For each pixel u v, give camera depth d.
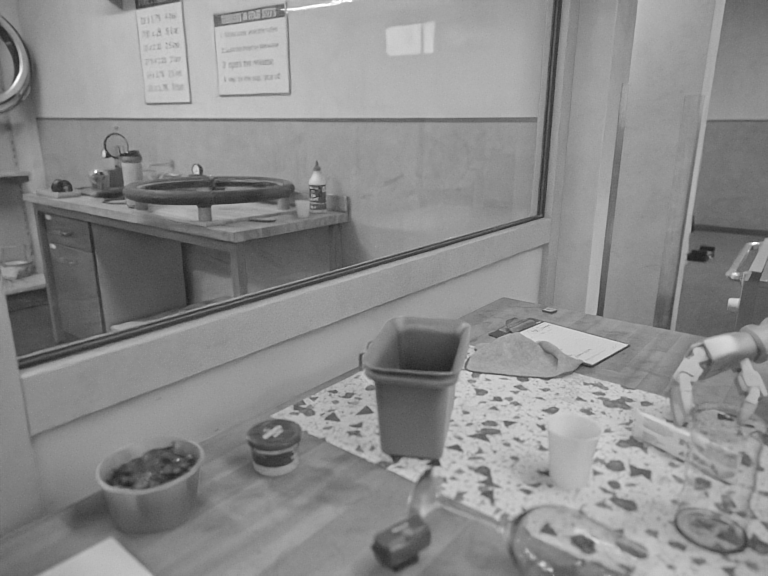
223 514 0.685
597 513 0.687
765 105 6.354
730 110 6.557
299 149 2.678
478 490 0.728
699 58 2.732
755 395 0.805
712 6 2.661
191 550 0.629
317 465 0.782
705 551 0.629
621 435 0.857
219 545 0.636
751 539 0.648
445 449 0.818
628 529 0.661
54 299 3.331
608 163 1.918
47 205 3.015
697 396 0.984
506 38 1.964
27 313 3.929
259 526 0.665
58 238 3.156
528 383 1.026
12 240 4.259
